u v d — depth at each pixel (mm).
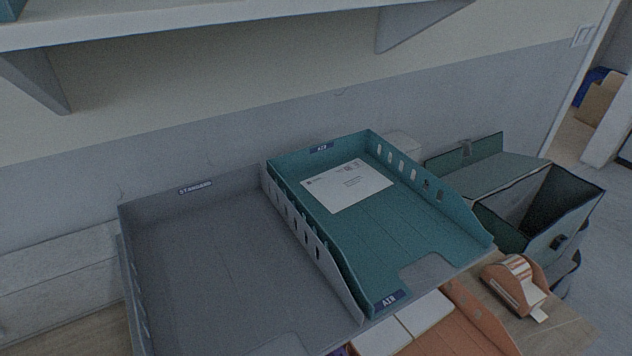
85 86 543
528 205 1242
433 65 943
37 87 388
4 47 268
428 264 547
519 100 1303
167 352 424
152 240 571
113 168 639
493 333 616
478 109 1185
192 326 452
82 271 595
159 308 472
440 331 640
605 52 3250
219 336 442
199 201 629
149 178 688
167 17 317
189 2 334
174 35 571
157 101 615
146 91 596
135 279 471
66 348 602
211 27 594
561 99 1499
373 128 956
